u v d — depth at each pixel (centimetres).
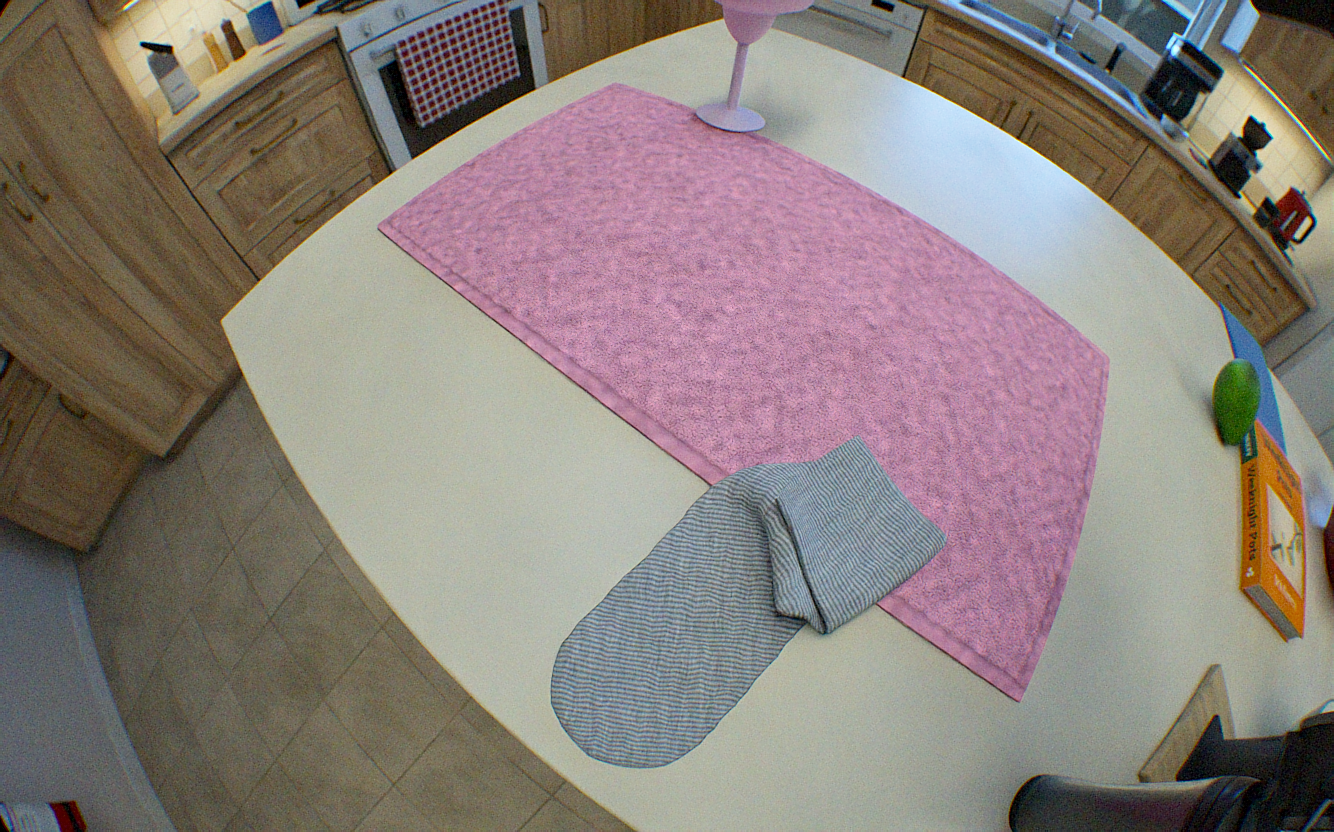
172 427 103.3
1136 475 27.7
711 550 24.6
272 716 83.0
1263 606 20.6
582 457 27.1
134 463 100.3
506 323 30.7
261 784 72.2
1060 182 47.4
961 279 35.0
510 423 27.8
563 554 24.5
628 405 28.2
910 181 41.8
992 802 17.9
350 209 37.6
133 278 70.9
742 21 33.4
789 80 51.3
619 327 30.8
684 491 26.4
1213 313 39.9
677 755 19.7
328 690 89.9
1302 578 19.4
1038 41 114.7
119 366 76.3
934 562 24.4
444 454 26.7
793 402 28.8
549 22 144.2
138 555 94.9
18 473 48.5
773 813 18.5
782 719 20.9
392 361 29.6
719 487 25.8
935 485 26.6
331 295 32.4
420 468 26.2
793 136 43.9
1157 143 84.3
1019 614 22.8
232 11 73.4
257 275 112.4
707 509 25.5
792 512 22.8
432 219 35.8
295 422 27.1
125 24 40.0
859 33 133.4
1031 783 17.6
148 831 42.0
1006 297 34.5
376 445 26.7
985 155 47.2
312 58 84.7
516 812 82.1
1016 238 39.4
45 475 60.8
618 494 26.2
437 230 35.1
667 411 28.2
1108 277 38.8
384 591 22.7
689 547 24.6
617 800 18.7
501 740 90.4
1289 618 17.8
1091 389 30.8
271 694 85.9
